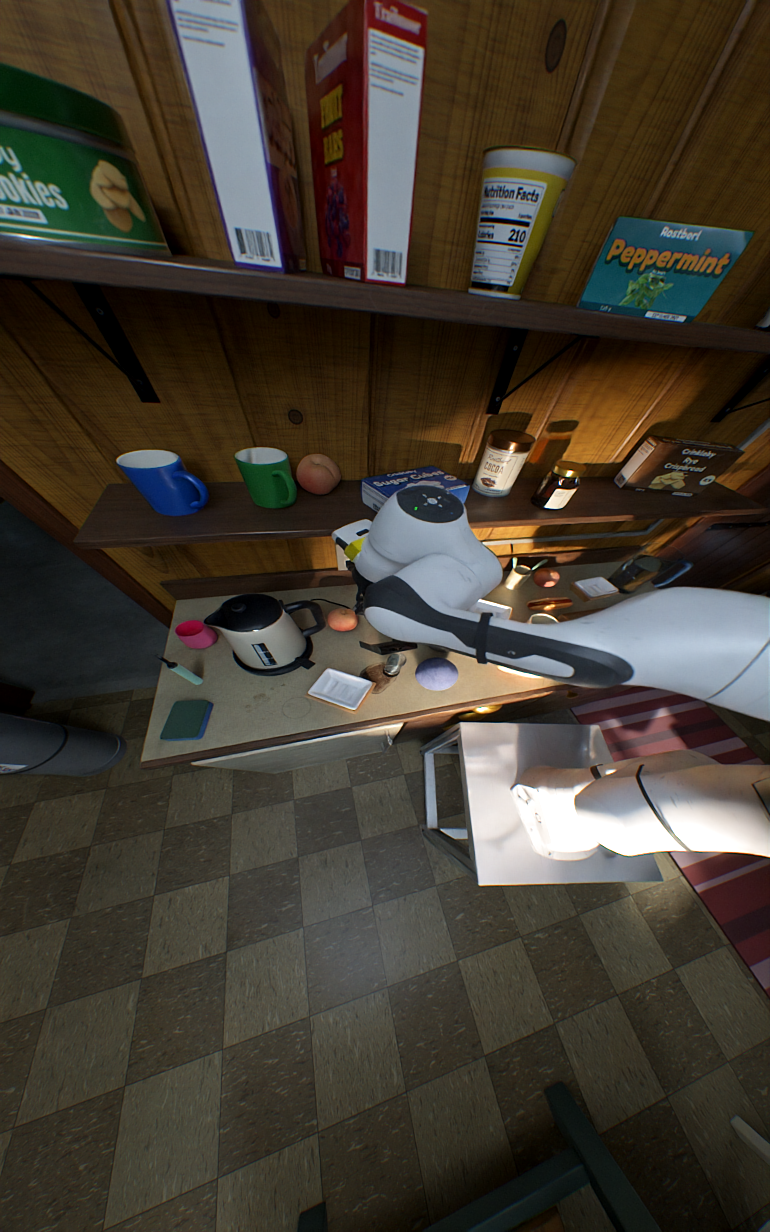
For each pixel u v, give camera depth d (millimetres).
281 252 267
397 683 754
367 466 637
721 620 209
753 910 1171
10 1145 749
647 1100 874
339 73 226
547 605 949
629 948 1076
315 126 274
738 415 712
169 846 1144
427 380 518
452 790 1355
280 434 547
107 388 444
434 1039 910
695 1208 775
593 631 236
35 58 252
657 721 1665
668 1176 801
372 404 535
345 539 432
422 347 476
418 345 473
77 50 252
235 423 517
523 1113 842
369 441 594
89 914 1012
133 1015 890
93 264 238
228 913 1043
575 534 997
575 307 405
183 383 456
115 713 1441
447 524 308
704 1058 932
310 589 940
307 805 1269
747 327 546
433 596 305
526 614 954
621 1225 605
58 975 925
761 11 297
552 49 291
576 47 293
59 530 611
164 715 653
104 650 1650
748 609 208
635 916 1133
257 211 247
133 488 555
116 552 700
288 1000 933
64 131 207
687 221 412
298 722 669
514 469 609
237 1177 749
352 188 259
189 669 729
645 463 686
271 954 991
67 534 622
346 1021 917
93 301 367
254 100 207
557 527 950
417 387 525
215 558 778
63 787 1234
